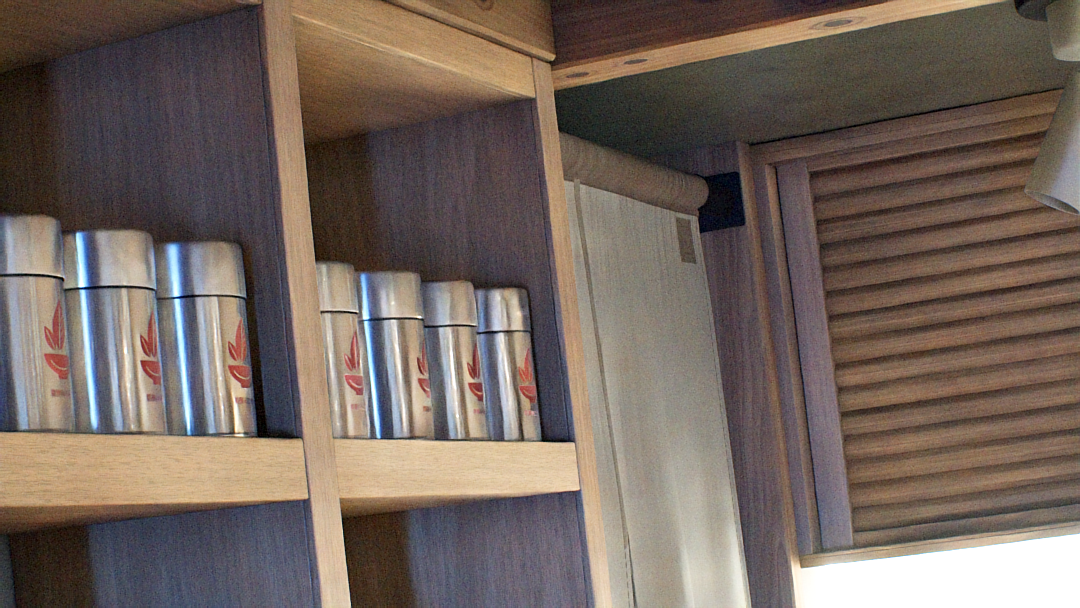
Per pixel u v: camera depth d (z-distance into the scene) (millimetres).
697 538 1995
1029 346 2111
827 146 2178
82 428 1015
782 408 2180
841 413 2194
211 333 1094
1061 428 2096
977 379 2131
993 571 2528
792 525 2150
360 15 1270
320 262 1214
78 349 1020
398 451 1230
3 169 1238
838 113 2096
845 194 2207
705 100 1969
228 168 1170
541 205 1480
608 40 1500
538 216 1481
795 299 2213
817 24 1462
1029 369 2109
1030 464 2104
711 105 1995
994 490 2121
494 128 1500
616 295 1897
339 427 1204
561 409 1463
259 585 1144
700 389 2040
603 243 1887
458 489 1291
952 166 2159
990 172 2141
